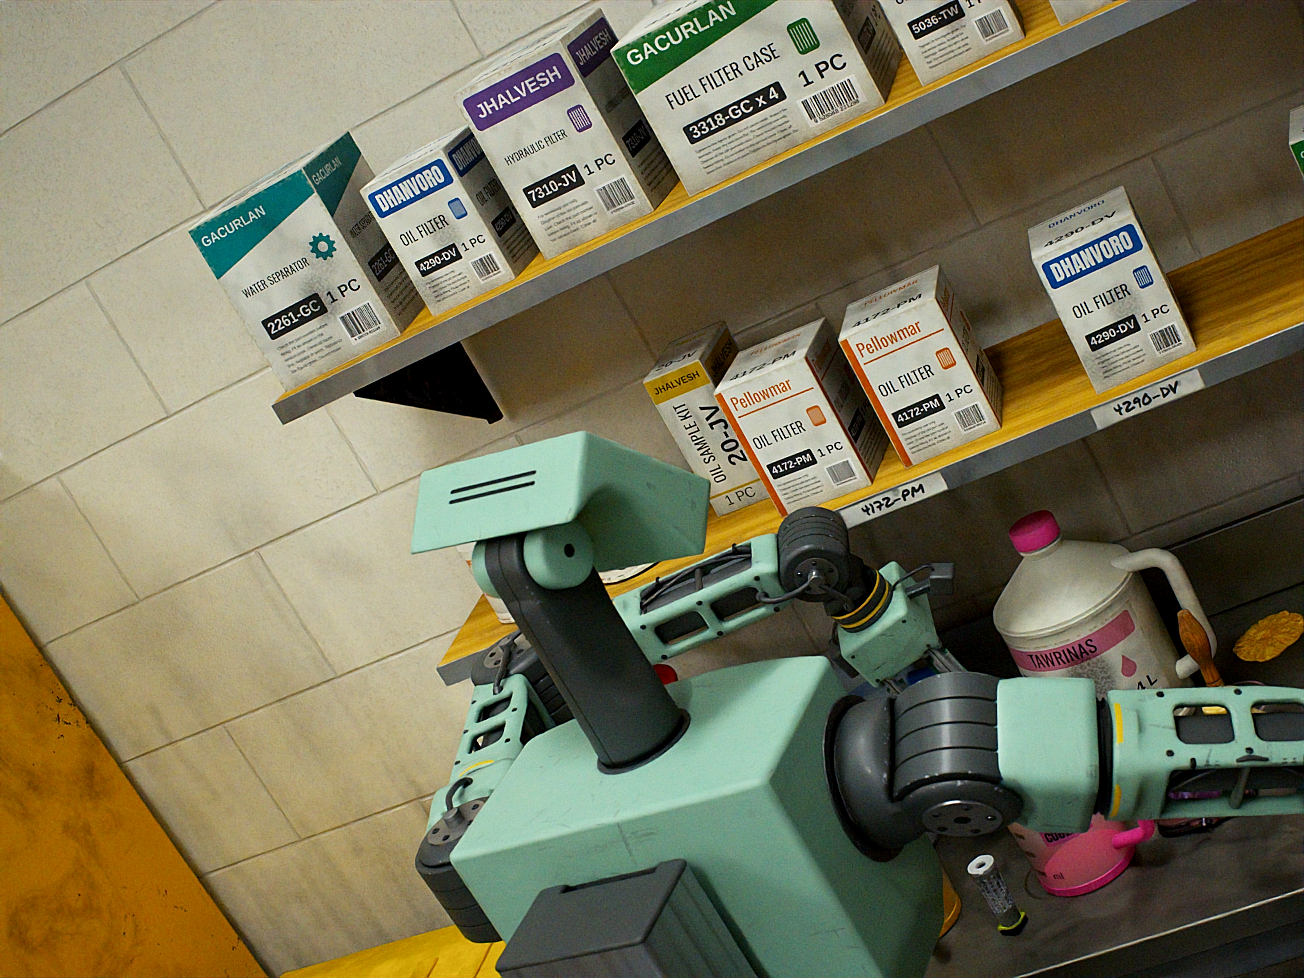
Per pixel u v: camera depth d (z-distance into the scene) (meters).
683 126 1.883
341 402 2.421
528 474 1.425
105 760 2.701
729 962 1.409
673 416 2.106
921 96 1.791
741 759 1.409
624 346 2.309
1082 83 2.064
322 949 2.819
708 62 1.853
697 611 1.917
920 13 1.796
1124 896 1.876
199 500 2.528
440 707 2.586
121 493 2.550
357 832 2.709
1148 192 2.099
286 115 2.272
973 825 1.424
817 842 1.401
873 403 1.967
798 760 1.412
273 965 2.854
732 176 1.896
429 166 1.965
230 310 2.399
